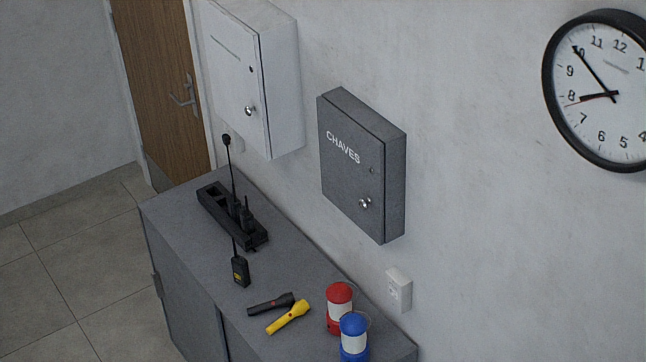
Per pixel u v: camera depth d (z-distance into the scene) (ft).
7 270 13.776
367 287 8.994
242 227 9.581
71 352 12.332
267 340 8.547
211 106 10.919
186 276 9.707
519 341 6.851
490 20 5.582
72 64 13.797
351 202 7.814
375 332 8.567
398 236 7.757
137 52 12.765
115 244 14.161
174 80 11.777
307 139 8.796
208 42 8.752
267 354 8.402
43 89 13.721
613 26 4.524
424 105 6.660
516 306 6.683
